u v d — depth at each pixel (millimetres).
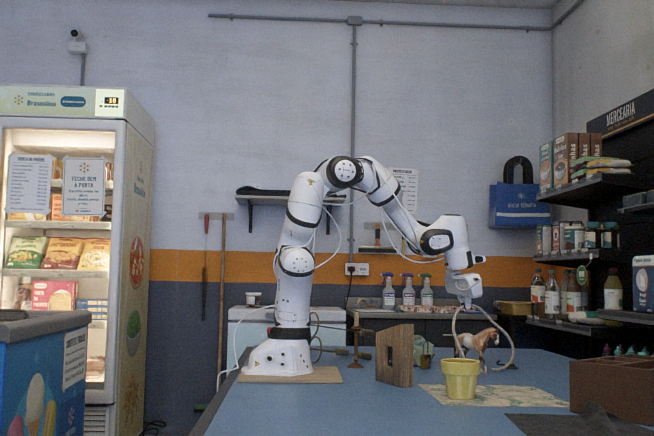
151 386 4345
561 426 1479
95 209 3506
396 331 2002
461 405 1708
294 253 2082
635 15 3549
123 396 3646
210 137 4495
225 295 4418
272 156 4509
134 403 3921
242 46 4557
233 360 3838
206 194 4464
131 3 4537
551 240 3747
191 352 4377
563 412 1647
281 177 4501
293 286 2106
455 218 2302
